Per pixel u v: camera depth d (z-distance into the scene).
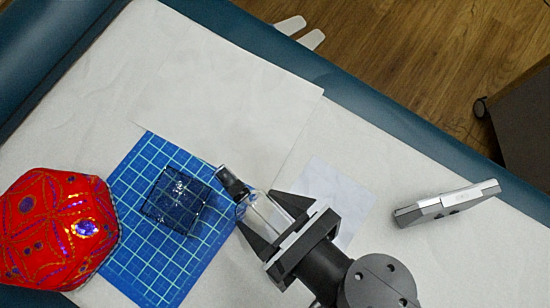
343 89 0.638
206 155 0.595
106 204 0.537
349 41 1.486
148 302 0.533
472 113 1.405
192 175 0.586
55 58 0.605
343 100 0.632
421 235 0.567
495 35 1.503
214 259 0.554
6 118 0.581
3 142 0.602
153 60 0.646
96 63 0.644
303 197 0.422
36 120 0.613
